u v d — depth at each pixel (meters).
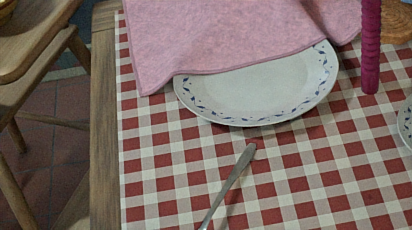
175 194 0.713
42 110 1.993
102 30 0.947
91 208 0.717
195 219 0.685
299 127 0.755
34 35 0.928
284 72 0.812
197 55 0.841
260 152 0.737
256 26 0.868
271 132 0.756
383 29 0.840
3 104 1.159
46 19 0.951
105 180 0.742
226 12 0.883
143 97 0.829
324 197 0.681
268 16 0.871
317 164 0.713
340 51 0.837
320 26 0.859
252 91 0.795
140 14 0.952
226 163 0.733
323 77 0.785
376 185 0.681
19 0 1.000
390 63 0.808
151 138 0.777
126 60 0.886
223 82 0.814
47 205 1.725
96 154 0.773
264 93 0.790
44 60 1.231
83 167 1.803
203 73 0.822
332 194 0.682
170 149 0.760
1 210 1.734
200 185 0.716
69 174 1.792
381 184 0.681
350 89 0.786
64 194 1.744
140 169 0.745
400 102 0.759
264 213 0.678
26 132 1.935
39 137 1.912
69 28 1.292
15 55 0.901
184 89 0.802
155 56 0.875
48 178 1.792
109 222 0.700
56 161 1.833
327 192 0.685
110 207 0.714
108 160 0.763
